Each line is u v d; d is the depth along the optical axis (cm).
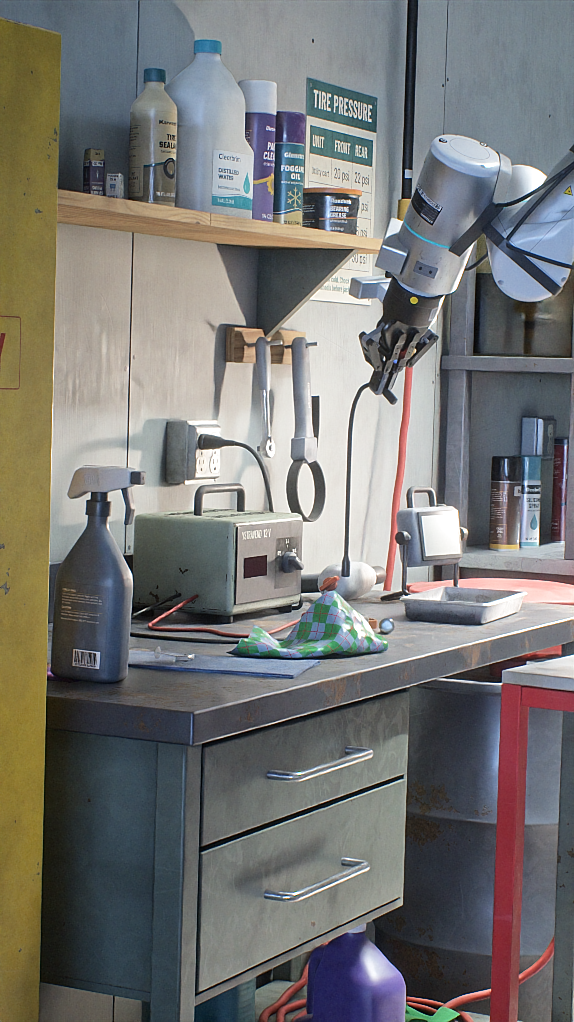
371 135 428.2
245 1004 345.2
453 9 460.4
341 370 422.6
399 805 311.0
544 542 499.7
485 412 488.0
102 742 264.8
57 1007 345.6
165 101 332.2
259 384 383.1
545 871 402.6
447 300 465.9
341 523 426.3
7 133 231.5
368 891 303.3
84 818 266.5
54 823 268.5
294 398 394.9
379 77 430.5
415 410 454.4
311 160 406.2
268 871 276.3
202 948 262.2
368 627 310.3
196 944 261.7
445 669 316.6
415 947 409.6
